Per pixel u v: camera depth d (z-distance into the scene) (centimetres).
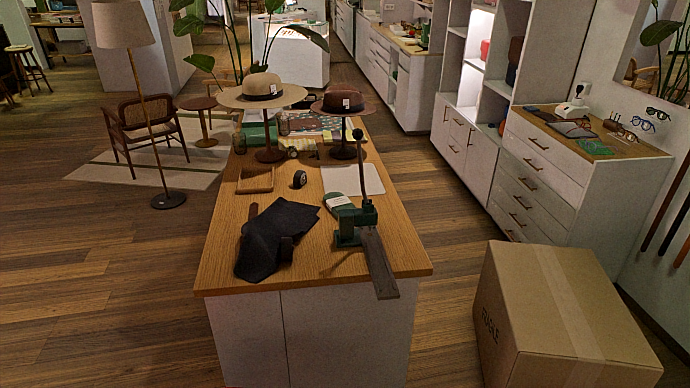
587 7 245.8
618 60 231.9
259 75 175.6
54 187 352.6
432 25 398.0
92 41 561.4
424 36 457.6
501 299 175.1
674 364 203.3
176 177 368.8
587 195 205.3
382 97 552.4
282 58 594.0
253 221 144.1
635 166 200.0
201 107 400.9
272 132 220.6
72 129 469.4
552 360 147.8
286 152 202.3
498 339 174.7
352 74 697.9
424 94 434.1
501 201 289.4
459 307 235.3
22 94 584.6
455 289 248.0
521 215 264.6
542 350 148.6
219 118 503.0
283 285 122.7
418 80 425.0
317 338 140.5
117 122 336.2
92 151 417.5
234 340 135.1
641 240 224.4
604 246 226.6
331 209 153.7
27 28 671.2
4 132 460.0
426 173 380.7
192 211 321.2
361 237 139.3
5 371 197.0
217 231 144.0
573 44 256.7
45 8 813.4
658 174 204.8
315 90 610.2
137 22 256.4
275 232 141.5
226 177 179.1
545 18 245.6
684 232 199.0
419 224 308.0
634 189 207.7
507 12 285.4
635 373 145.0
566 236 221.3
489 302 195.0
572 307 166.9
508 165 276.6
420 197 342.6
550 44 254.5
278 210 154.7
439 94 398.7
